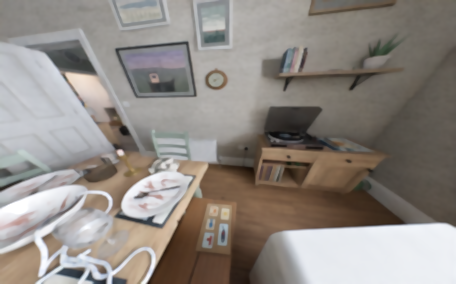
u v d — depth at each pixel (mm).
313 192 1245
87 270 295
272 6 818
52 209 452
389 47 794
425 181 868
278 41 914
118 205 481
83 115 1803
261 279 412
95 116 4502
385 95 991
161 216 430
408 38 797
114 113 4602
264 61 998
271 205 1107
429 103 877
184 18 929
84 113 1822
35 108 1371
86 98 4107
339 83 998
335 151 928
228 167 1697
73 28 1098
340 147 980
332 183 1117
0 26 1197
